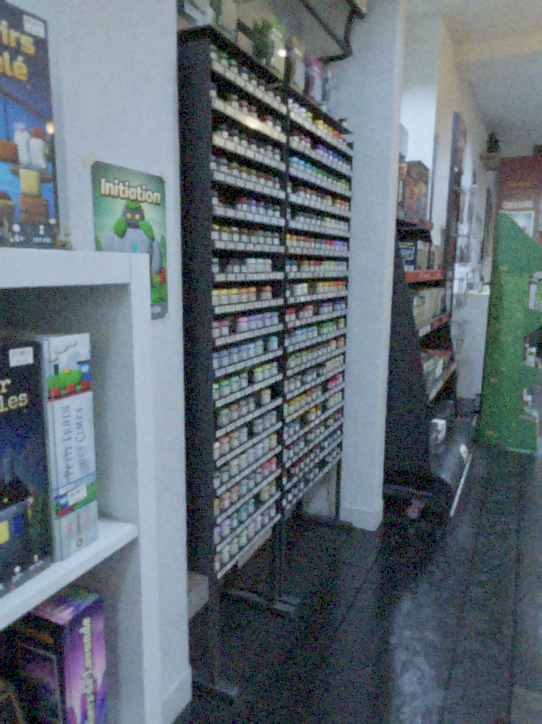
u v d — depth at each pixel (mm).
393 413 2291
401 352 2235
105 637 799
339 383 2139
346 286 2105
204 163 1158
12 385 561
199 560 1335
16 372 564
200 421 1269
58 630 653
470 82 4364
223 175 1195
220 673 1460
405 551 2088
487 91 4596
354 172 2057
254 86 1287
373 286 2091
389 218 2042
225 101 1233
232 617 1701
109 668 806
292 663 1498
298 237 1646
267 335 1587
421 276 2410
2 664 715
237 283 1606
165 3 1067
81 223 917
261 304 1420
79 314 724
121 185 994
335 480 2293
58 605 680
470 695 1397
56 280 570
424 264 2636
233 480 1361
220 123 1303
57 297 738
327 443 2048
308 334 1788
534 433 3225
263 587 1847
